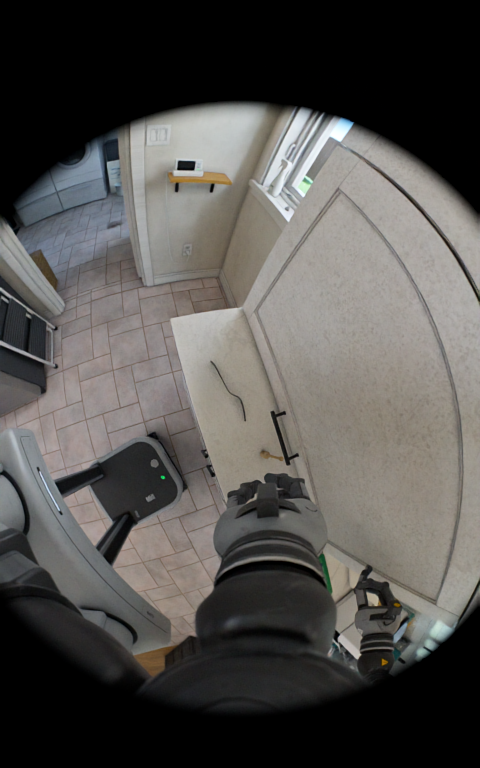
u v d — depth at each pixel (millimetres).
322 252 233
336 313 266
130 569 1041
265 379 547
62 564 181
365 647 109
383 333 203
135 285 1327
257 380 539
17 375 686
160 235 908
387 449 245
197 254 1216
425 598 142
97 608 180
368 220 137
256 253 949
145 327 1325
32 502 186
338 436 351
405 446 212
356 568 339
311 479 480
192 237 1026
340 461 361
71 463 1039
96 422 1142
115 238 1292
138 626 198
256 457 510
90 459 1095
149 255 1033
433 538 161
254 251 957
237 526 111
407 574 198
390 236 125
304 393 420
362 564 319
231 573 70
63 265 1098
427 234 86
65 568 181
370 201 115
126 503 922
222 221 949
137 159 330
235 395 497
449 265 84
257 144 390
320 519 115
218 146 383
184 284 1462
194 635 1042
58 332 1083
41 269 769
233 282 1368
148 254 1020
